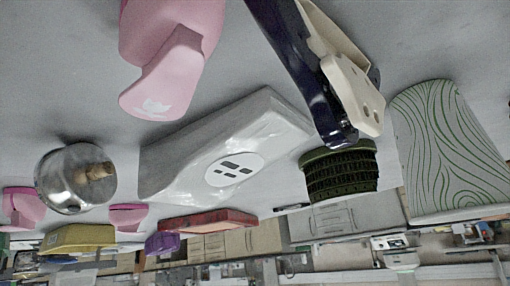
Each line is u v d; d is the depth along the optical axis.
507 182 0.179
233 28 0.153
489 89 0.247
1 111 0.202
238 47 0.167
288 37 0.118
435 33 0.174
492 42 0.187
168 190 0.250
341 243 3.189
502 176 0.181
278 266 3.760
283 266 3.698
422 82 0.225
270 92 0.204
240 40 0.162
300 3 0.138
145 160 0.274
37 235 0.721
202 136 0.233
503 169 0.185
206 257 3.964
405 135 0.224
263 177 0.435
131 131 0.251
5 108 0.200
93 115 0.220
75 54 0.159
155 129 0.252
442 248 2.502
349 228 2.608
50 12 0.133
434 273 2.461
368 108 0.129
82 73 0.174
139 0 0.105
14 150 0.262
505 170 0.185
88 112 0.215
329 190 0.322
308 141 0.317
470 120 0.202
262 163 0.269
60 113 0.213
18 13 0.131
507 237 2.214
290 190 0.539
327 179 0.326
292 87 0.212
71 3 0.130
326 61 0.119
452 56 0.197
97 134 0.250
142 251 4.029
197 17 0.103
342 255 3.153
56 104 0.202
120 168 0.335
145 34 0.107
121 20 0.125
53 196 0.229
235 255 3.547
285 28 0.116
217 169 0.256
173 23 0.102
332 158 0.329
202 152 0.228
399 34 0.171
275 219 3.191
